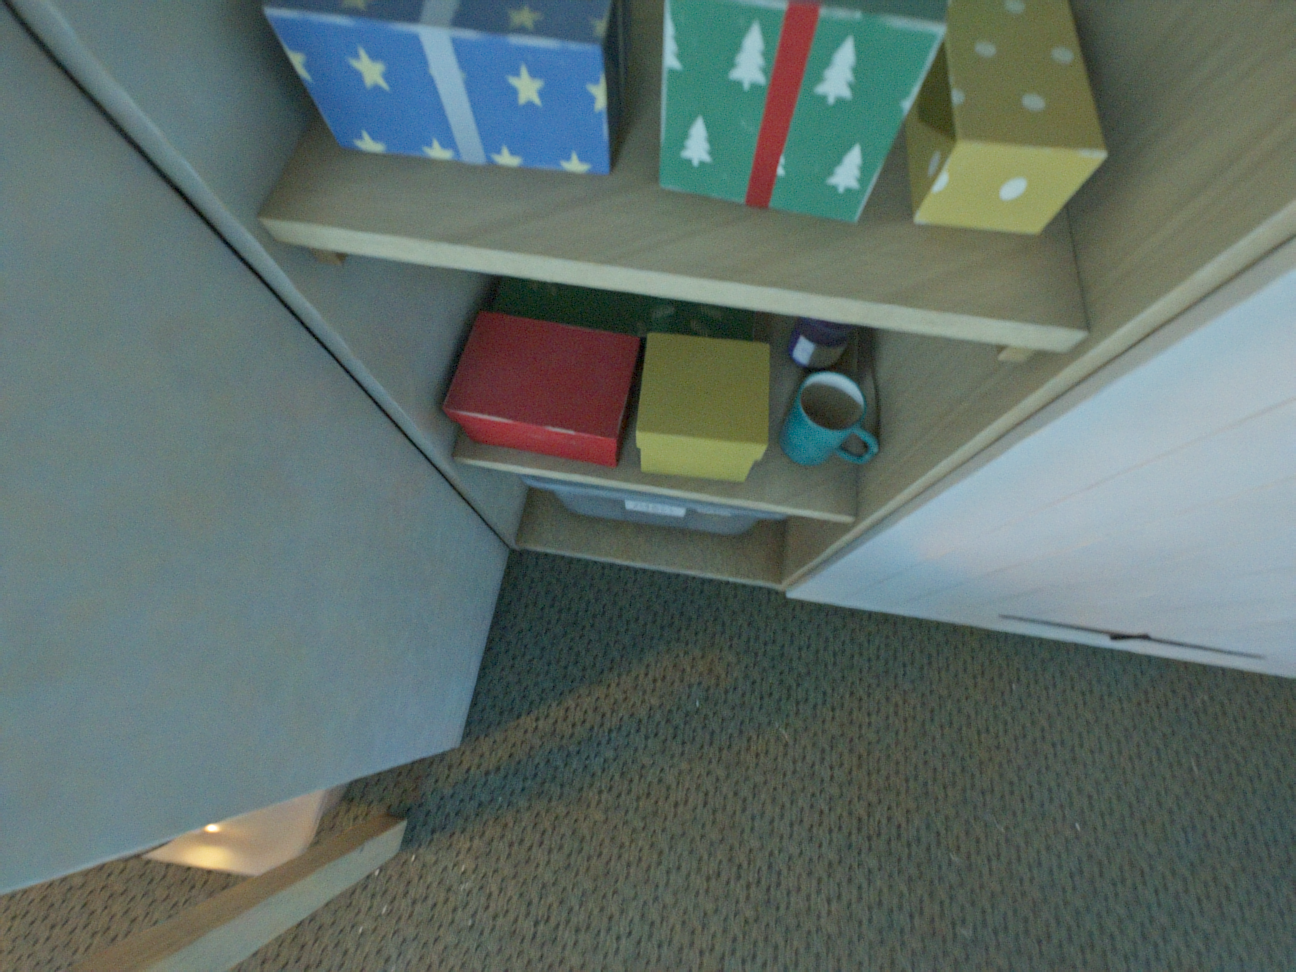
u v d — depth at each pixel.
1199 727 0.918
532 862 0.819
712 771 0.871
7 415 0.228
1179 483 0.376
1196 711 0.927
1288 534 0.425
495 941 0.782
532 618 0.954
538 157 0.323
